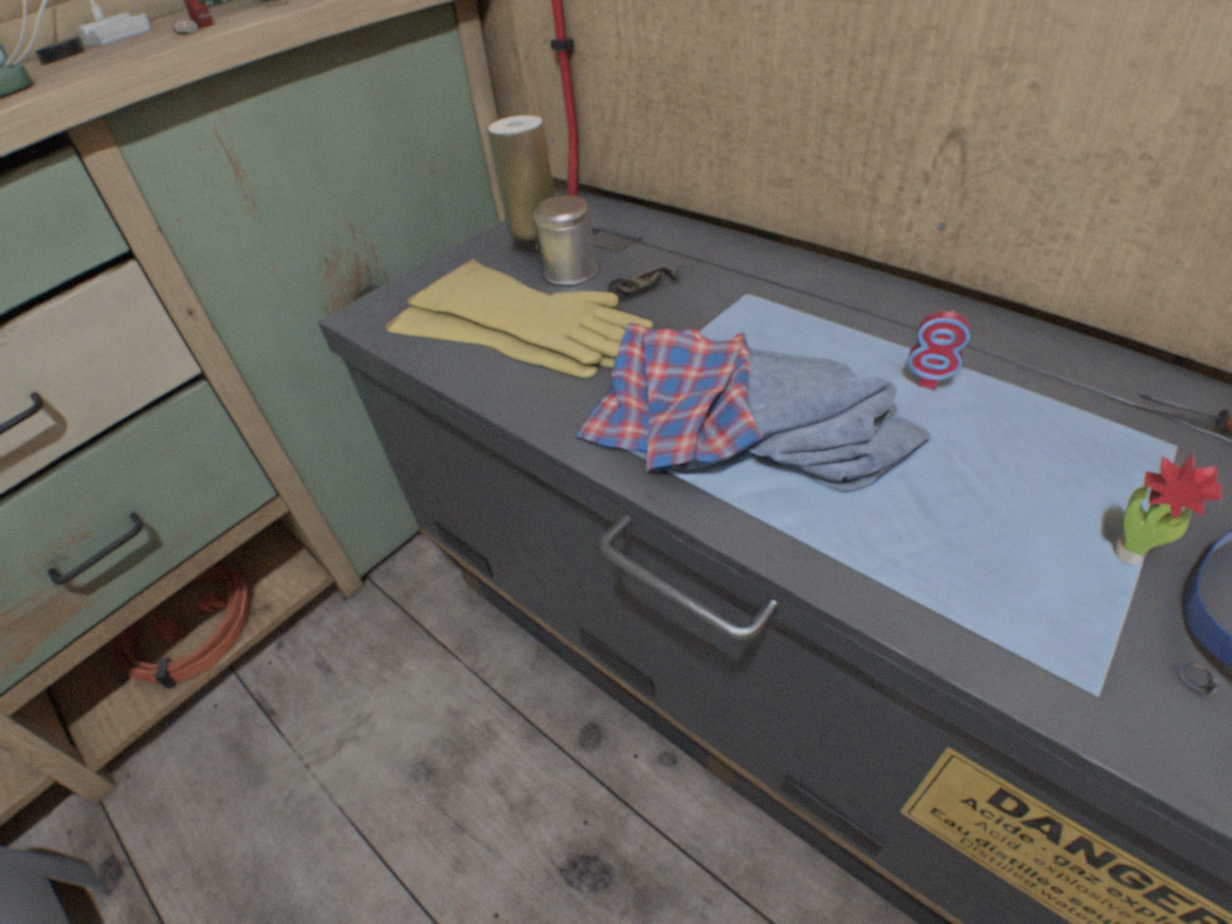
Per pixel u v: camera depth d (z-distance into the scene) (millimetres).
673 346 634
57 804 968
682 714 780
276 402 956
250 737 1036
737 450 519
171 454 854
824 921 783
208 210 774
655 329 708
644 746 974
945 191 652
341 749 1011
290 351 940
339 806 957
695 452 520
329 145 855
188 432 861
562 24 828
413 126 936
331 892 859
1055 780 383
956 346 556
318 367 986
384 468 1169
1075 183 565
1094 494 489
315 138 837
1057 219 594
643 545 592
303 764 997
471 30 930
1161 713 365
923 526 486
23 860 775
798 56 668
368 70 849
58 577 772
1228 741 346
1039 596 433
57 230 652
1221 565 431
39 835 931
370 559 1233
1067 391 577
